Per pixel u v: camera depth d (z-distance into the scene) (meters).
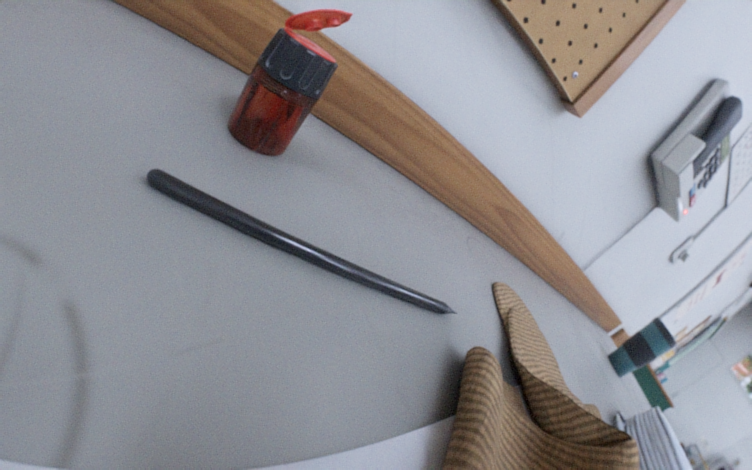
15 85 0.055
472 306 0.193
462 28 0.225
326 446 0.066
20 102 0.055
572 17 0.198
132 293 0.059
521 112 0.286
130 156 0.085
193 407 0.052
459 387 0.121
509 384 0.145
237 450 0.051
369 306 0.123
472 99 0.273
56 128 0.064
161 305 0.063
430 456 0.082
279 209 0.128
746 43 0.197
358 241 0.155
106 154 0.077
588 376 0.281
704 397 2.961
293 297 0.099
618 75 0.231
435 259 0.207
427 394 0.106
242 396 0.062
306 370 0.081
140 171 0.085
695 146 0.265
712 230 0.541
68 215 0.055
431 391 0.108
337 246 0.139
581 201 0.386
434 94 0.267
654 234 0.484
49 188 0.054
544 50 0.221
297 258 0.114
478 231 0.368
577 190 0.370
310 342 0.090
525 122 0.294
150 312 0.060
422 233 0.226
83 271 0.052
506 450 0.095
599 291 0.601
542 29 0.208
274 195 0.133
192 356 0.061
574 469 0.087
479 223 0.367
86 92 0.083
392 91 0.247
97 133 0.078
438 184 0.320
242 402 0.061
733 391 2.511
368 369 0.097
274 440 0.059
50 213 0.051
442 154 0.296
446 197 0.333
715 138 0.252
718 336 3.213
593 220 0.419
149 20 0.168
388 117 0.263
